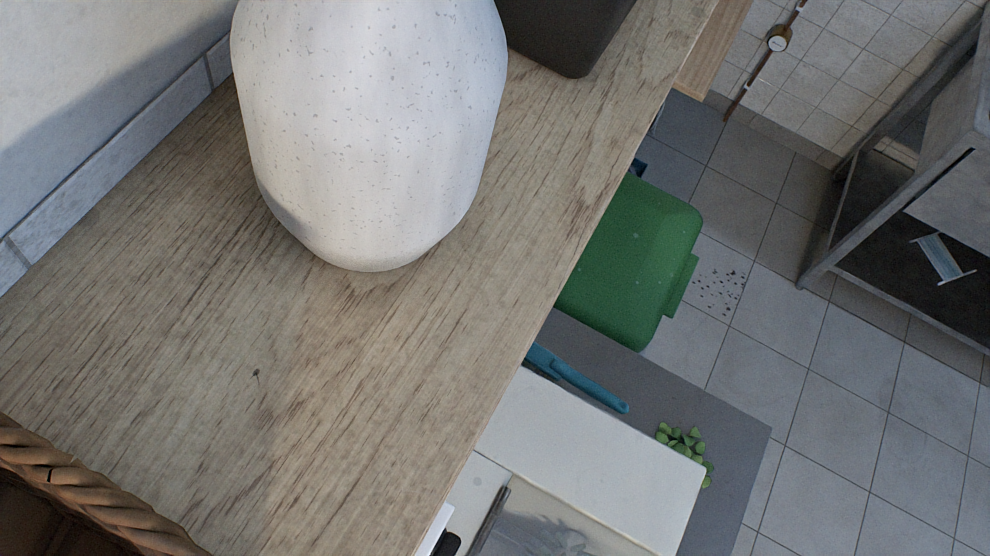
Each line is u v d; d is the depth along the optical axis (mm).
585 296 1521
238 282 391
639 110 503
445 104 287
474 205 442
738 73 2738
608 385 1281
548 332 1308
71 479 248
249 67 284
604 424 914
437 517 673
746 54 2660
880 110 2577
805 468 2257
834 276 2631
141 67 381
